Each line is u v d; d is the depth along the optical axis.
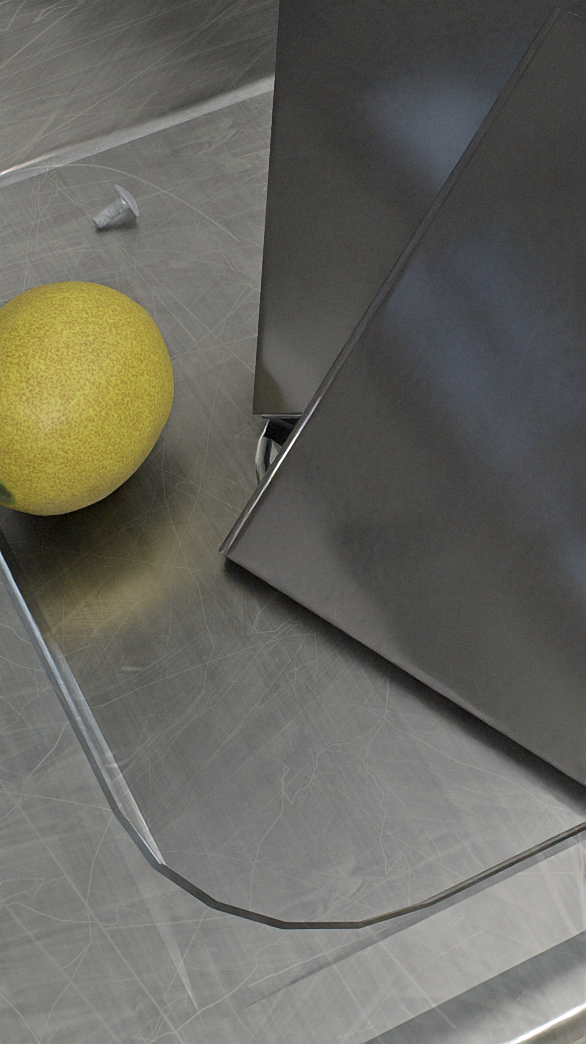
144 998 0.342
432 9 0.640
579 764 0.550
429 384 0.596
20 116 0.731
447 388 0.594
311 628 0.599
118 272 0.709
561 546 0.567
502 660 0.566
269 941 0.348
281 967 0.345
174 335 0.686
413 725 0.574
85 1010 0.342
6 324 0.594
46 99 0.731
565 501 0.570
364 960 0.345
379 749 0.569
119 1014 0.341
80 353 0.586
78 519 0.633
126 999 0.343
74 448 0.584
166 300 0.698
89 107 0.744
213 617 0.604
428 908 0.351
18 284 0.708
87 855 0.362
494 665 0.567
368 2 0.651
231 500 0.635
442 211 0.609
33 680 0.389
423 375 0.598
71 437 0.582
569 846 0.357
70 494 0.595
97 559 0.622
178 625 0.603
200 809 0.559
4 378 0.581
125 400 0.593
